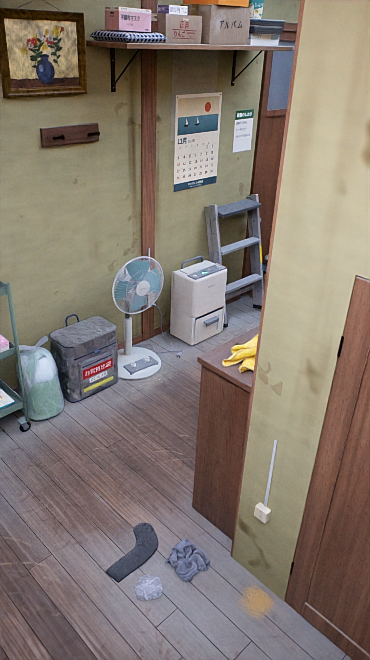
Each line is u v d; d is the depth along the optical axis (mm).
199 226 3440
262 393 1636
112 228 2935
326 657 1747
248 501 1870
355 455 1454
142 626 1815
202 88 3002
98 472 2435
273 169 3786
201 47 2504
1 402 2546
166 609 1871
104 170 2748
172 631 1803
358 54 1092
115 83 2571
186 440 2648
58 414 2788
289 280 1415
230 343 1976
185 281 3253
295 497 1683
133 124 2765
